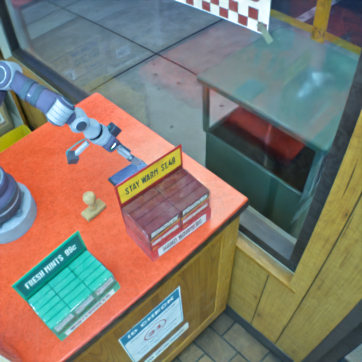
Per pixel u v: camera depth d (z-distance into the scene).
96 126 0.785
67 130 1.164
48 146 1.124
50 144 1.129
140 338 1.054
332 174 0.787
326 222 0.820
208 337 1.624
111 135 0.829
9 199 0.865
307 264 0.974
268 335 1.483
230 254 1.187
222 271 1.231
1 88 0.712
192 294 1.161
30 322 0.780
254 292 1.333
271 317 1.352
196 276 1.088
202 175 1.021
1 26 1.900
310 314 1.117
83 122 0.748
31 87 0.710
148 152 1.085
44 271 0.741
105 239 0.911
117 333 0.911
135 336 1.014
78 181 1.030
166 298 1.013
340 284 0.909
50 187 1.022
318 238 0.875
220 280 1.277
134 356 1.114
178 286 1.028
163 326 1.140
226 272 1.274
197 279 1.111
